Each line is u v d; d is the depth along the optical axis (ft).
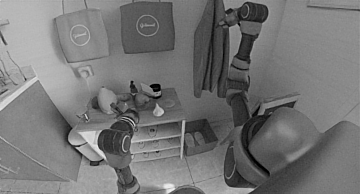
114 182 2.775
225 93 1.705
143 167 3.259
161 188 2.764
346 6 1.096
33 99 1.863
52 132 2.288
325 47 1.696
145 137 2.599
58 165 2.158
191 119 4.129
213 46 2.236
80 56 1.919
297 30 2.215
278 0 2.173
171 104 2.542
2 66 1.582
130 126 1.168
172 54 2.630
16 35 1.406
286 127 0.432
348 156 0.221
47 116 2.226
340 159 0.220
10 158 1.316
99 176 2.850
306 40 2.071
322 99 1.935
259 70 3.485
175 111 2.438
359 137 0.266
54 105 2.541
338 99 1.594
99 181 2.725
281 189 0.222
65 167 2.371
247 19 1.108
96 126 2.028
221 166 3.290
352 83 1.320
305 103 2.371
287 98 2.199
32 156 1.544
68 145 2.779
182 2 1.990
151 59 2.592
